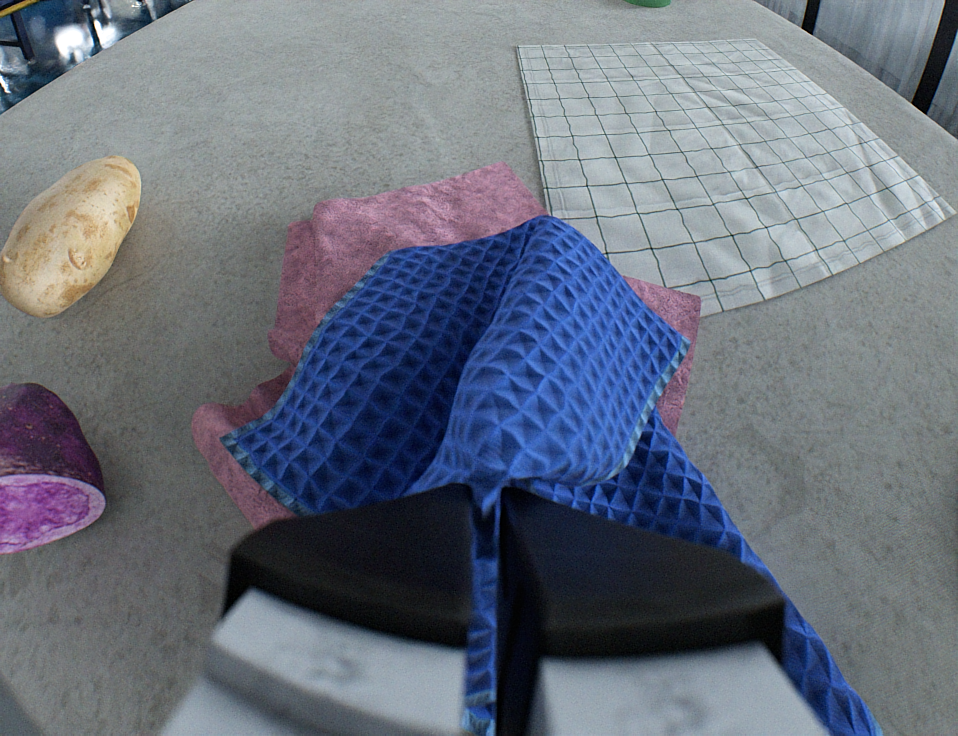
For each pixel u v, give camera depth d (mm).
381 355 112
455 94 366
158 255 188
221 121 336
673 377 106
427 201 233
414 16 574
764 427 67
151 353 126
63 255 130
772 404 75
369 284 156
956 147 136
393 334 123
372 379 102
